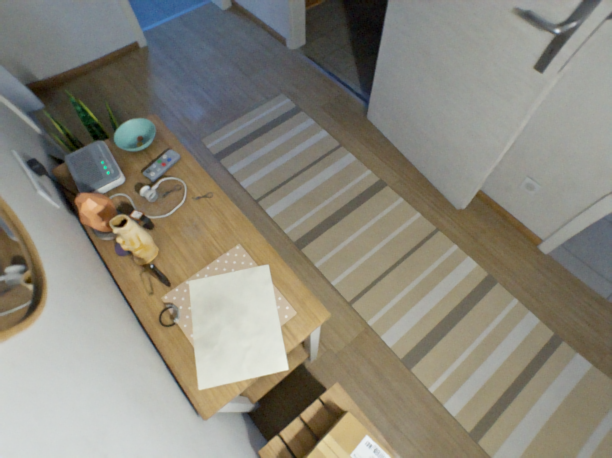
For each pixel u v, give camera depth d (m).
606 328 1.689
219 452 0.788
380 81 2.001
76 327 0.562
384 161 2.152
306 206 1.998
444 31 1.462
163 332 0.896
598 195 1.476
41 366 0.415
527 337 1.662
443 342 1.654
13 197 0.710
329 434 0.982
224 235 1.025
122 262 0.985
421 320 1.702
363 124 2.291
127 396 0.560
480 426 1.489
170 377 0.857
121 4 2.380
